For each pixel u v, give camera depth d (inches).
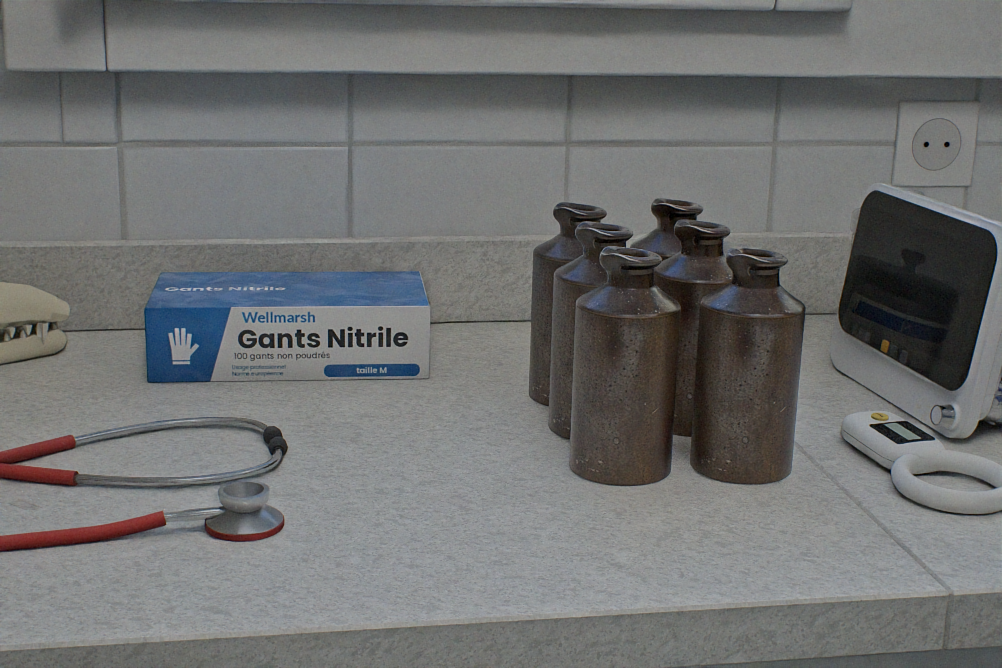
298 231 50.88
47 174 48.87
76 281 49.56
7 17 46.33
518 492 36.87
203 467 38.00
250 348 44.82
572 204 43.33
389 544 33.60
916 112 53.53
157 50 47.41
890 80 53.11
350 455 39.13
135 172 49.36
